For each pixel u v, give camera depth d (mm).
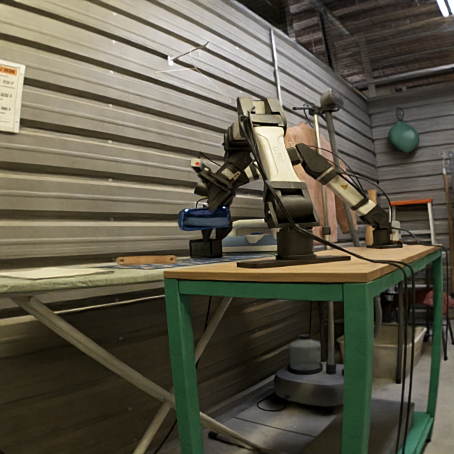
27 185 1005
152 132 1378
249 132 765
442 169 3104
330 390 1526
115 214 1246
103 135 1224
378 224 1156
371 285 479
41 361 998
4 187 952
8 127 954
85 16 1152
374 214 1158
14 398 906
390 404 1144
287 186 694
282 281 529
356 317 468
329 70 2811
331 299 490
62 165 1093
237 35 1855
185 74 1534
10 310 954
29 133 1016
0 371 896
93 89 1183
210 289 600
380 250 1020
